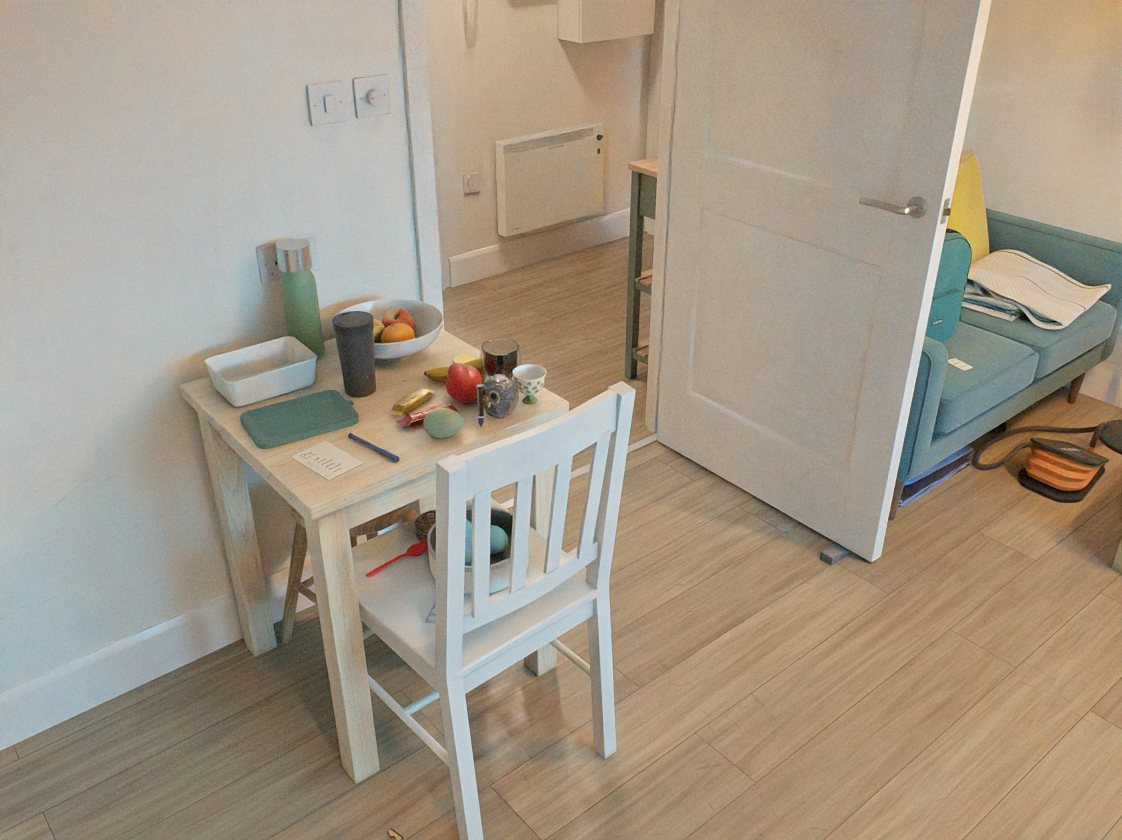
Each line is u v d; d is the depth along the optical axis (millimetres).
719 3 2579
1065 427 3443
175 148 1964
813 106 2447
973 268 3312
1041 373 3083
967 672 2411
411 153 2303
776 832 2016
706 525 2939
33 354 1939
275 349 2177
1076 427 3443
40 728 2242
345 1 2073
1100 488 3112
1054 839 2002
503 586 1965
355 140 2210
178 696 2340
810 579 2720
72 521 2122
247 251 2145
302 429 1939
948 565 2774
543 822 2036
